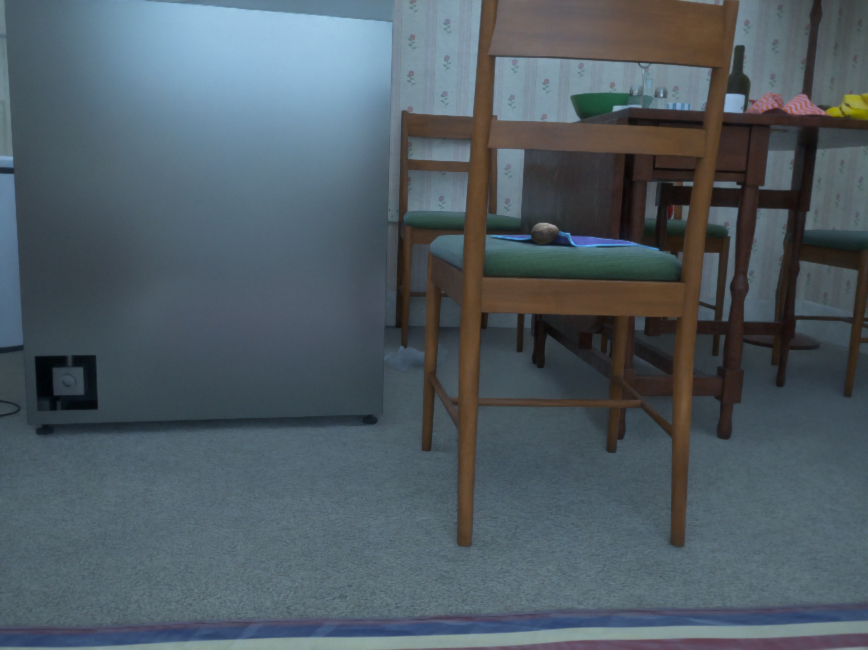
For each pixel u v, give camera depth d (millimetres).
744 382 2419
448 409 1387
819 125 1698
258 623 985
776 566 1214
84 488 1413
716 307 2774
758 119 1680
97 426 1762
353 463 1590
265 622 988
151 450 1621
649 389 1794
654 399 2177
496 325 3215
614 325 1665
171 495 1396
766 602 1104
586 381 2355
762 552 1260
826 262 2394
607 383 2340
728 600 1106
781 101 1835
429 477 1530
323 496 1417
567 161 2011
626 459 1676
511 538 1276
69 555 1163
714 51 1134
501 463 1623
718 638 991
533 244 1383
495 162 3030
